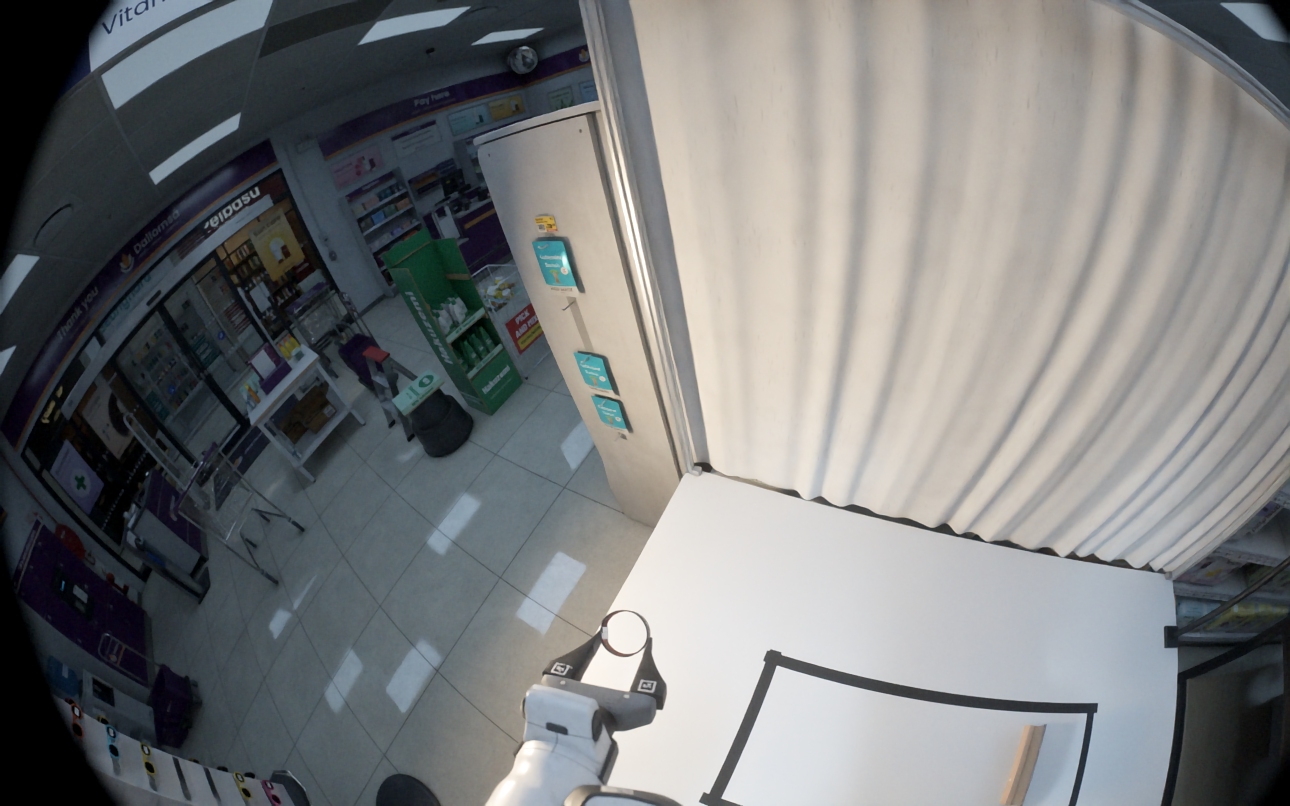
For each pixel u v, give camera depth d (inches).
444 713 46.38
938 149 12.82
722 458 36.35
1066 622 20.26
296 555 70.32
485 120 213.34
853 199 16.17
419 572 67.50
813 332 23.07
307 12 33.85
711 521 34.70
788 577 29.88
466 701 48.48
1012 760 14.25
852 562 29.77
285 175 110.51
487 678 51.87
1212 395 9.38
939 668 21.75
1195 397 10.63
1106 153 8.12
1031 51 7.34
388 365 86.70
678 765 20.15
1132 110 6.04
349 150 139.17
